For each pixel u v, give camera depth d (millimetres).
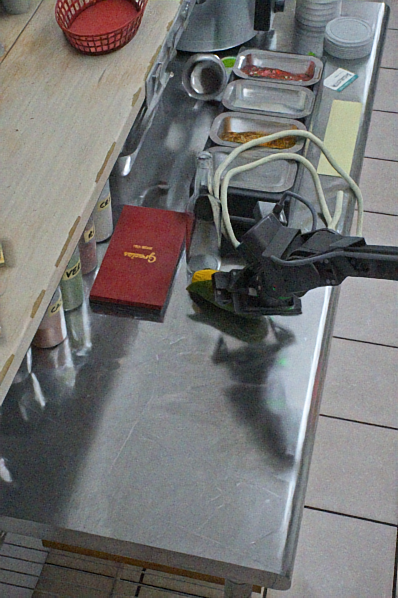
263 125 1742
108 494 1277
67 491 1281
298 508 1270
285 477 1296
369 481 2503
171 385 1408
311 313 1512
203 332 1483
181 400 1388
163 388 1404
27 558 2181
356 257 1175
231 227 1588
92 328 1488
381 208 3276
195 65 1927
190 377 1419
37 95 1490
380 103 3713
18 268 1218
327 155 1711
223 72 1918
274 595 2280
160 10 1672
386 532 2400
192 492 1279
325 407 2673
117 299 1504
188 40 2006
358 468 2531
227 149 1673
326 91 1948
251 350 1457
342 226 1659
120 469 1305
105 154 1386
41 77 1525
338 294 1560
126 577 2312
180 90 1951
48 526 1249
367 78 1980
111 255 1574
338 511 2441
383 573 2322
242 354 1451
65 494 1277
